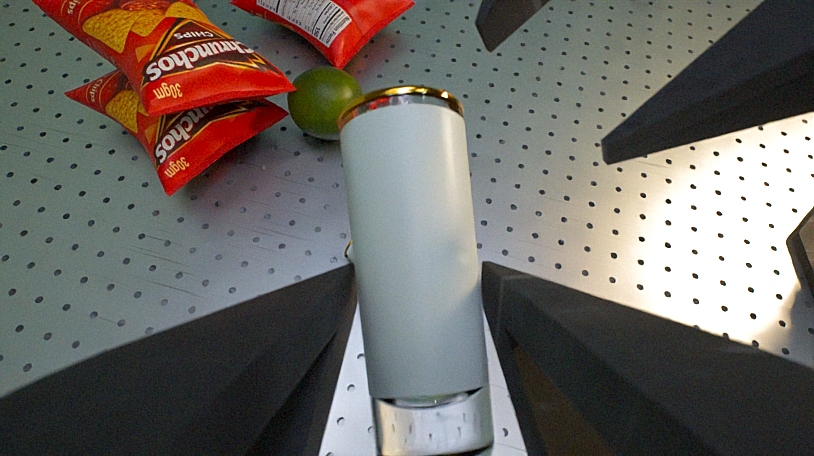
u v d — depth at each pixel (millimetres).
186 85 352
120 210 431
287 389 62
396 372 84
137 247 415
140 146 465
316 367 82
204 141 419
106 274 403
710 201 466
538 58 548
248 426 50
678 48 566
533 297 74
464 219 92
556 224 446
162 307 392
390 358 84
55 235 417
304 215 438
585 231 444
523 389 78
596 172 476
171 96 344
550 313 66
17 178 442
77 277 400
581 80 534
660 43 569
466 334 86
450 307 85
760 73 68
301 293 78
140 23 364
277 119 450
